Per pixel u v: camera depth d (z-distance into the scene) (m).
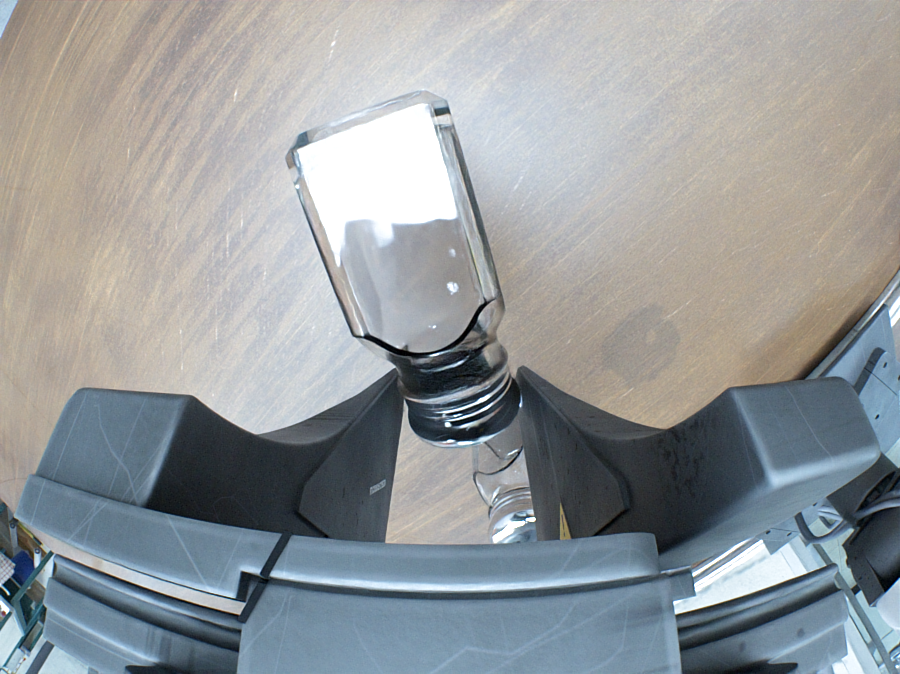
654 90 0.182
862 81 0.152
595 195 0.208
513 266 0.226
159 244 0.230
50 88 0.181
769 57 0.162
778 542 0.286
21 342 0.271
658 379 0.250
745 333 0.233
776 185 0.194
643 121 0.190
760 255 0.212
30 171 0.206
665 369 0.247
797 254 0.209
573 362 0.248
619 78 0.181
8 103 0.180
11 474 0.373
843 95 0.160
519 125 0.196
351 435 0.081
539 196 0.210
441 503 0.300
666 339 0.238
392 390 0.124
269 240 0.227
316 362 0.257
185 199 0.218
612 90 0.185
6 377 0.293
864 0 0.122
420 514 0.306
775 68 0.164
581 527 0.071
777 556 0.673
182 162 0.208
